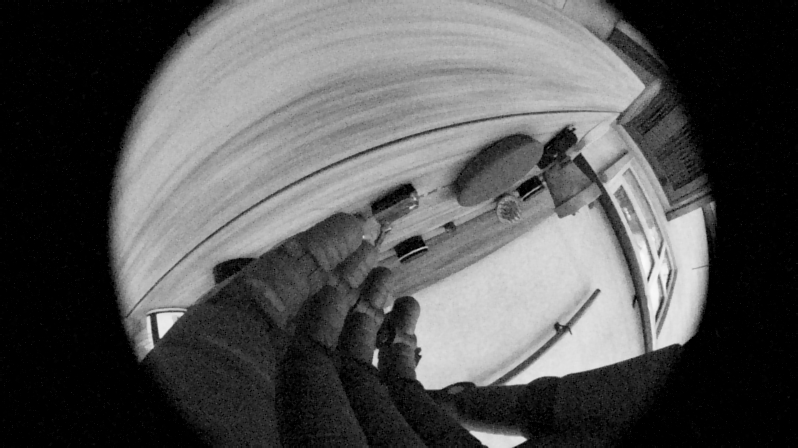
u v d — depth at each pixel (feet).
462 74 0.269
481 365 1.450
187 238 0.250
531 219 1.854
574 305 1.617
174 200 0.164
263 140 0.221
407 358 0.199
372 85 0.236
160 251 0.196
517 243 1.857
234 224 0.340
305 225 0.535
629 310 1.517
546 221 1.954
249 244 0.448
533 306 1.636
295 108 0.208
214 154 0.175
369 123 0.310
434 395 0.180
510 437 1.084
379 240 0.996
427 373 1.430
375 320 0.215
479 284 1.716
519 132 0.565
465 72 0.265
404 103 0.298
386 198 0.600
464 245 1.745
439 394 0.175
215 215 0.272
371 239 0.642
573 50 0.213
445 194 0.849
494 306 1.646
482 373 1.420
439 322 1.598
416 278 1.639
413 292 1.599
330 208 0.523
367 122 0.306
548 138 0.714
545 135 0.669
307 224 0.536
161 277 0.258
